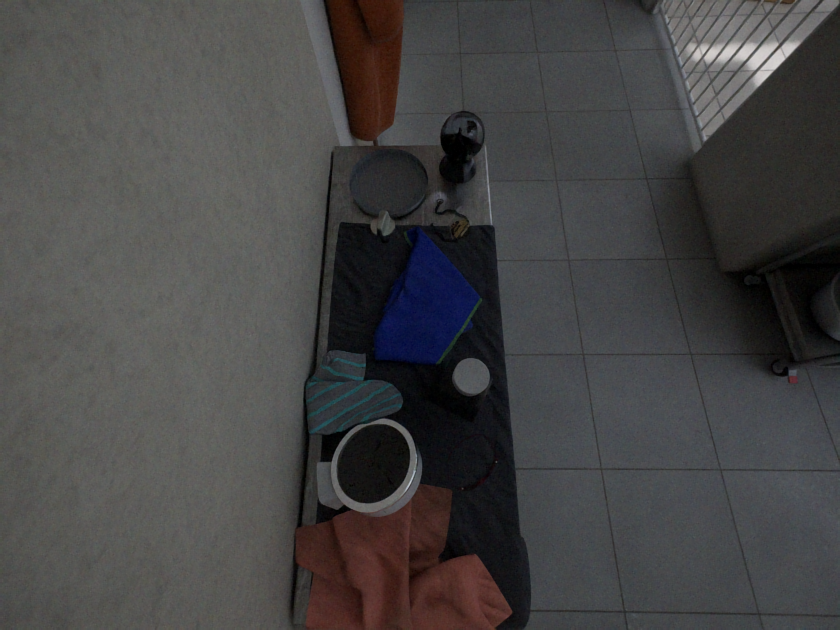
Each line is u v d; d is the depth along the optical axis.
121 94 0.218
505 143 1.678
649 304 1.415
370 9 0.689
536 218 1.547
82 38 0.194
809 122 1.131
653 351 1.355
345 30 0.722
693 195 1.573
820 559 1.140
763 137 1.277
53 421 0.176
